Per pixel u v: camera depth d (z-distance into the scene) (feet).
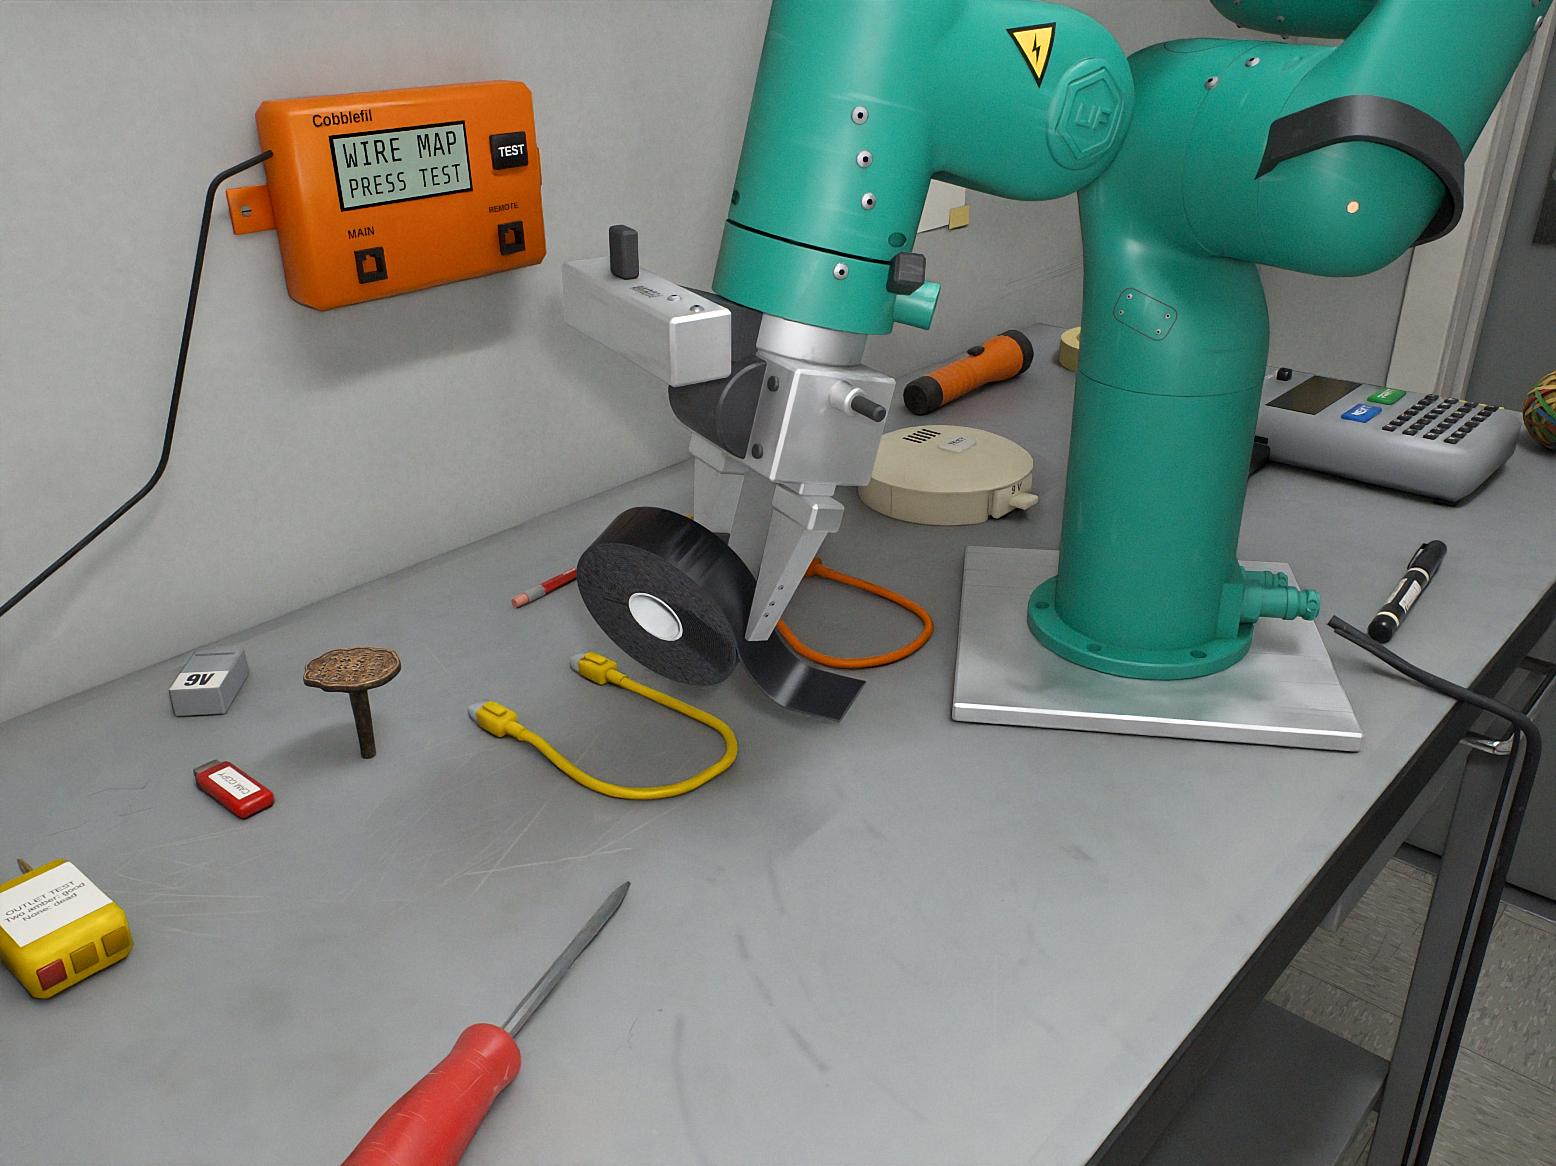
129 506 2.332
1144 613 2.322
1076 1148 1.479
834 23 1.526
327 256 2.412
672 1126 1.511
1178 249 2.102
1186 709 2.235
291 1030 1.653
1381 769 2.138
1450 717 2.280
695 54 3.087
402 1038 1.637
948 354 4.259
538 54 2.762
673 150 3.118
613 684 2.404
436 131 2.504
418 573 2.837
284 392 2.545
